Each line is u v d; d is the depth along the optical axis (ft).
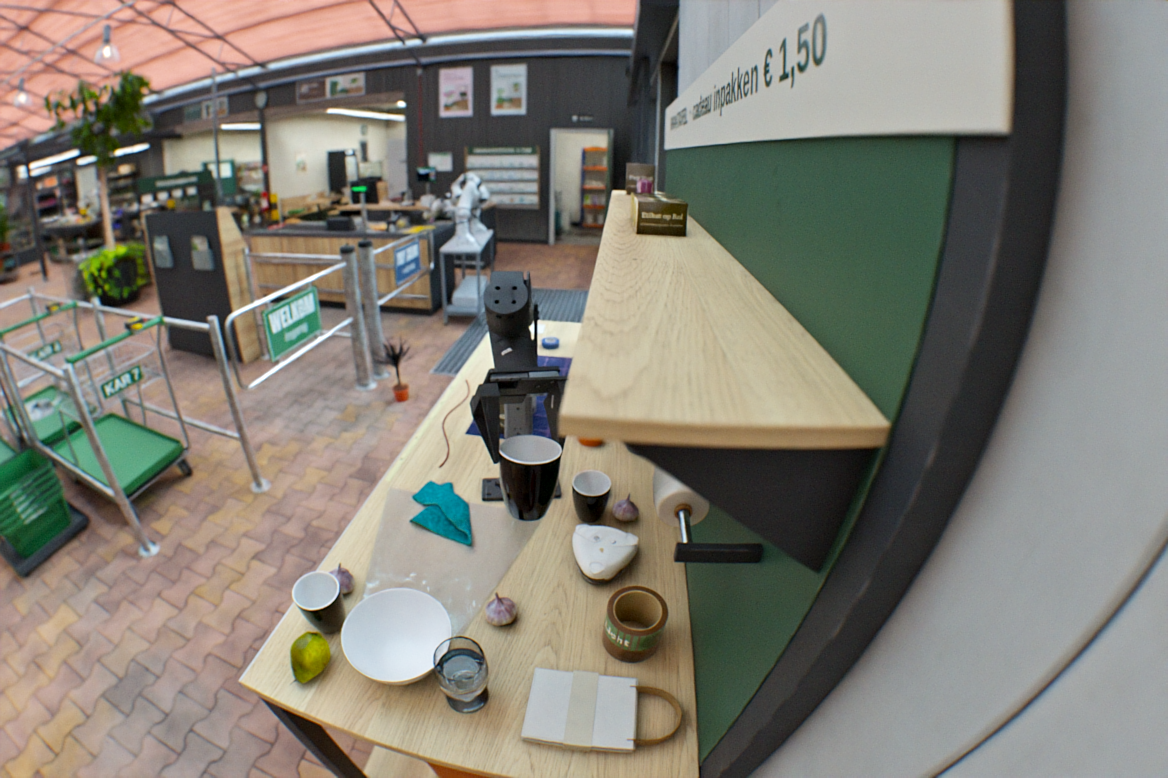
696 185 3.500
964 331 0.593
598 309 1.485
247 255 10.829
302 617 2.091
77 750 1.814
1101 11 0.316
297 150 32.194
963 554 0.613
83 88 11.913
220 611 4.300
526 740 1.528
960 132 0.573
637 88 12.342
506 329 1.990
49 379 8.944
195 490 6.395
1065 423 0.441
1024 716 0.303
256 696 3.337
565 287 18.853
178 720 2.725
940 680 0.535
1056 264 0.492
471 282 16.471
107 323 13.413
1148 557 0.223
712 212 2.860
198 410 8.832
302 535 5.917
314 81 26.652
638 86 11.677
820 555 0.941
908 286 0.770
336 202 37.260
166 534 5.291
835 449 0.851
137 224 30.557
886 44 0.768
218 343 5.952
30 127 30.748
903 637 0.707
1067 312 0.464
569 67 24.183
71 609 3.419
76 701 2.327
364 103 26.555
